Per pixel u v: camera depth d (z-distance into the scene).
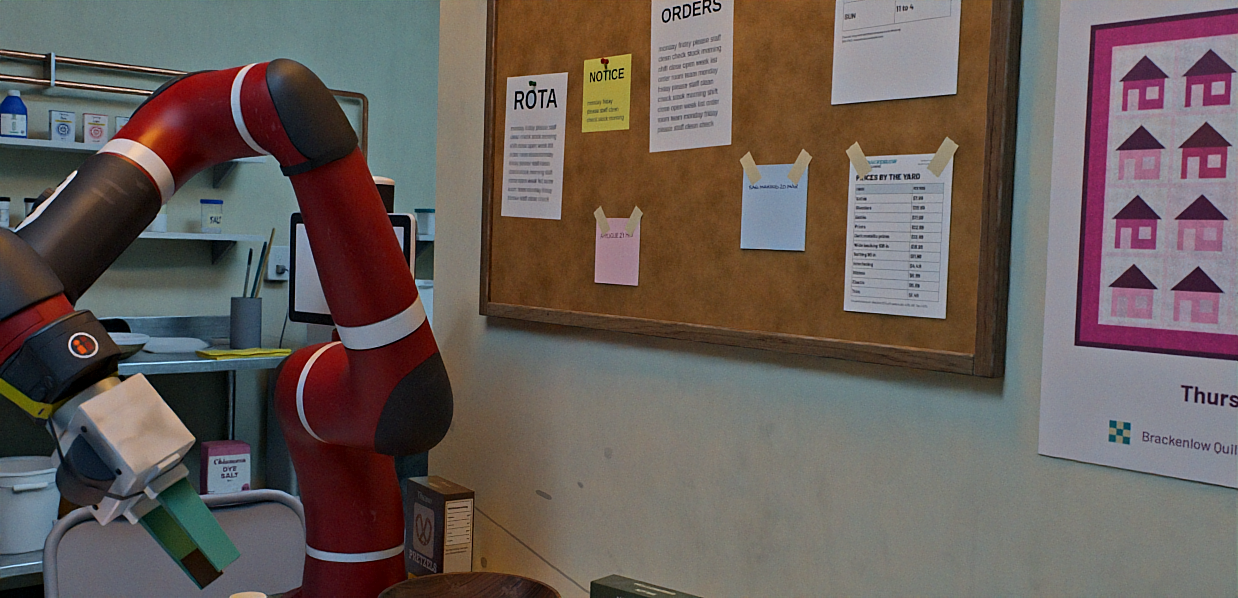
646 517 1.592
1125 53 1.094
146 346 3.876
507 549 1.833
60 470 0.998
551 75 1.718
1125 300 1.095
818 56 1.347
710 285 1.477
